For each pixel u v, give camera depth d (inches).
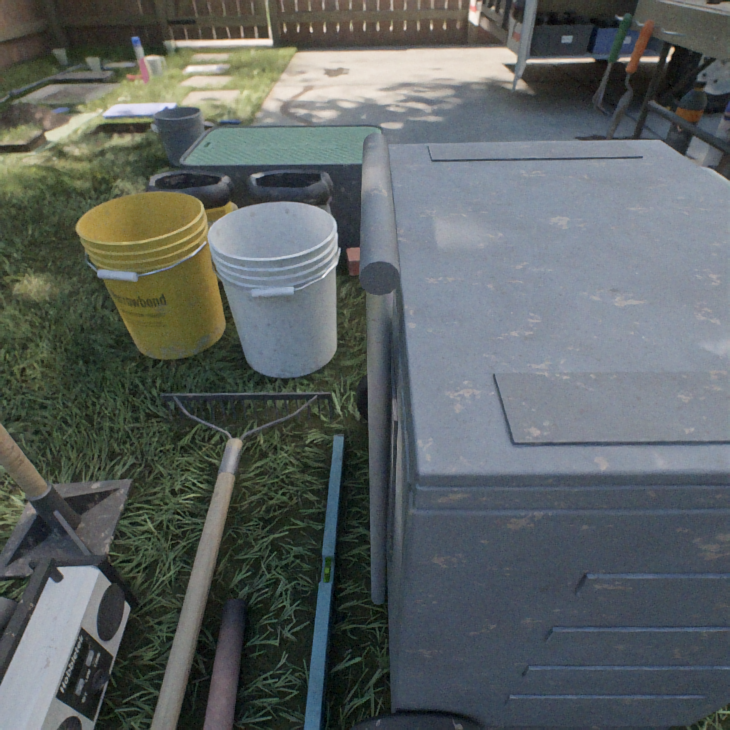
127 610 31.90
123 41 211.07
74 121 125.13
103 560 28.75
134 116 125.02
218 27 205.53
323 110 130.03
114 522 37.47
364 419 45.81
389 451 20.71
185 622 29.74
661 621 15.81
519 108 128.37
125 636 31.75
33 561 28.60
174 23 203.29
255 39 208.38
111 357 52.63
